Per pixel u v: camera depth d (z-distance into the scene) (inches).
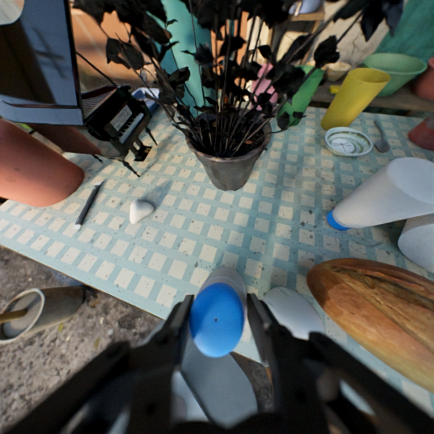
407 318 3.87
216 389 16.16
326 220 8.43
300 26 35.56
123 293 7.09
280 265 7.35
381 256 7.32
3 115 6.73
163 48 3.33
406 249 6.86
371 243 7.66
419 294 4.25
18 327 23.65
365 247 7.57
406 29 32.96
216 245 8.03
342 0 30.84
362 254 7.41
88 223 9.16
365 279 4.83
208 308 3.14
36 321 23.67
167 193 10.02
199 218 8.93
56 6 5.32
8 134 7.38
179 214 9.14
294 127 12.97
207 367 17.07
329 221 8.05
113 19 45.12
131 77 60.28
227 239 8.17
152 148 12.55
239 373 16.69
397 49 35.51
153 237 8.46
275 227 8.38
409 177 4.52
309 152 11.29
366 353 5.62
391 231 7.92
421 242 6.16
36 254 8.32
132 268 7.66
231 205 9.27
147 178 10.82
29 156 8.07
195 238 8.30
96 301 30.97
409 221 6.62
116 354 2.00
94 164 11.91
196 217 8.97
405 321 3.85
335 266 5.70
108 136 8.11
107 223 9.09
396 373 5.32
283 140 12.17
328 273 5.64
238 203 9.32
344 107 10.54
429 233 5.71
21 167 7.85
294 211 8.82
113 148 7.78
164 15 2.94
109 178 11.02
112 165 11.73
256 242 8.00
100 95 8.64
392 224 8.11
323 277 5.65
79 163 12.07
